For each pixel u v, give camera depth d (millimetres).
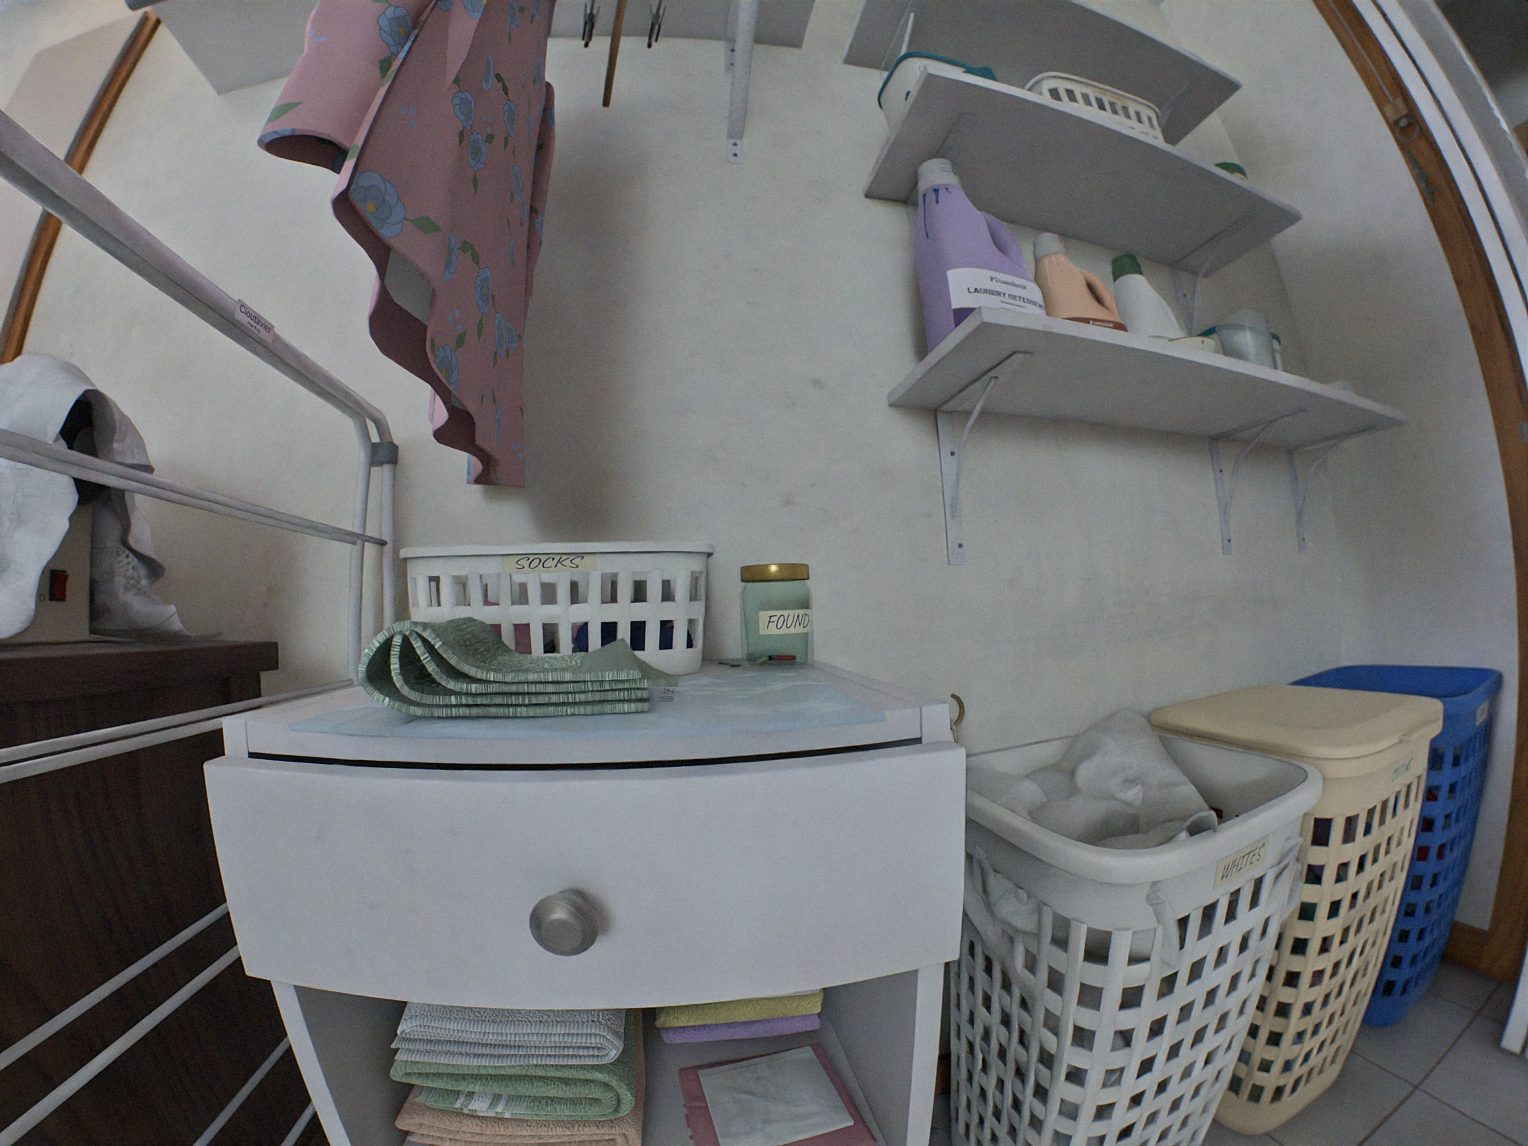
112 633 357
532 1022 291
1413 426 689
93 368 528
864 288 734
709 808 253
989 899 471
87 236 170
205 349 572
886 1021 324
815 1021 440
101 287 535
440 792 232
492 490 631
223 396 574
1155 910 335
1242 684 797
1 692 167
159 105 563
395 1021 317
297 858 214
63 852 196
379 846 224
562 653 460
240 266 588
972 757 650
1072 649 738
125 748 195
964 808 273
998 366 575
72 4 511
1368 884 495
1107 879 339
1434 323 610
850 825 263
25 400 225
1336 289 808
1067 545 751
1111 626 753
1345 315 801
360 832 223
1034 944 411
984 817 480
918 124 597
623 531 653
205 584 552
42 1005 144
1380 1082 368
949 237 582
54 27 501
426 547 436
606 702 296
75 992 169
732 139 723
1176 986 336
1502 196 352
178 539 548
